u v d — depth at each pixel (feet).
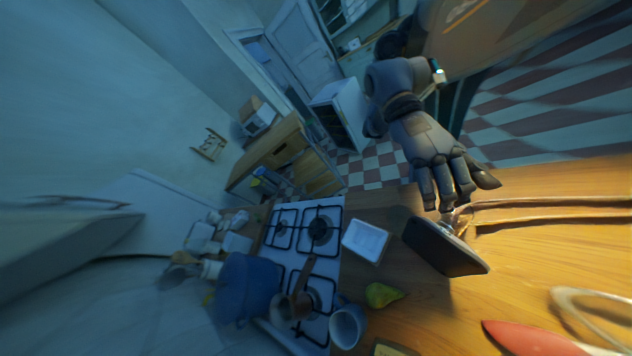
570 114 2.560
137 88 3.997
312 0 4.999
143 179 2.698
